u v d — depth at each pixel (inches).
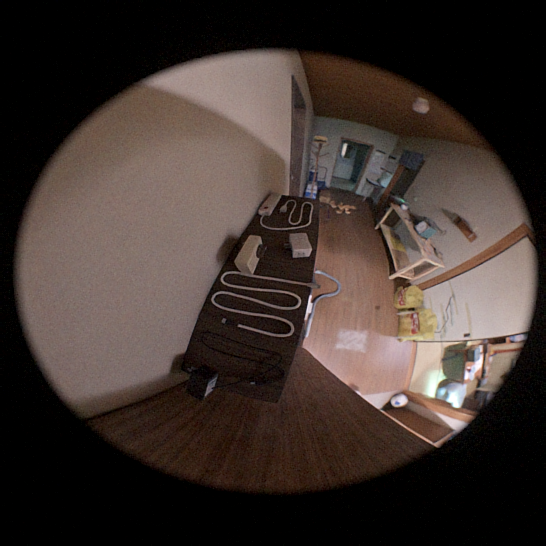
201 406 4.69
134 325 4.06
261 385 6.65
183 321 8.17
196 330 9.34
